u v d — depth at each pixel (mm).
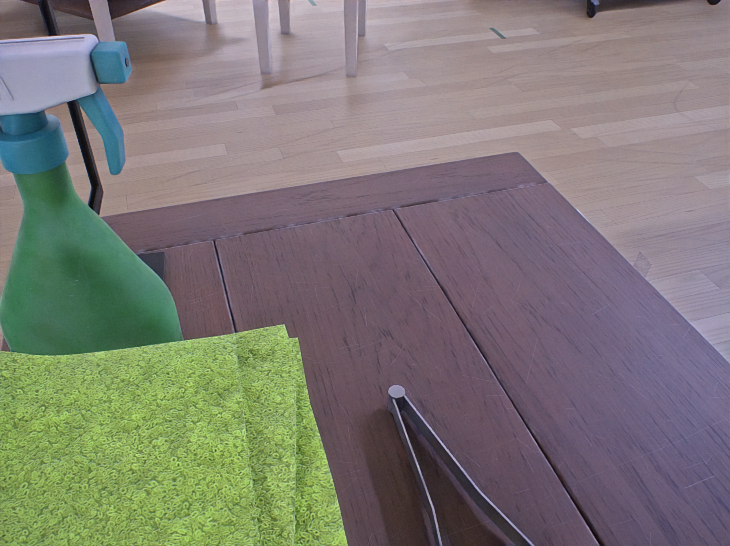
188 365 322
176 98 2618
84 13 2794
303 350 534
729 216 2008
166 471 276
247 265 618
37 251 367
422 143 2347
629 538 411
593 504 429
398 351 534
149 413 300
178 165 2218
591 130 2433
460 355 531
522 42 3116
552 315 568
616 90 2707
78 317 391
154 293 407
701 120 2505
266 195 710
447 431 473
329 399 495
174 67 2858
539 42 3118
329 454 458
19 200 2048
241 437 290
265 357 338
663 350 537
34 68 311
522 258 629
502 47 3064
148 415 299
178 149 2302
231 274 608
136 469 277
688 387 506
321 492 278
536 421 481
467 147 2327
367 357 529
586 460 455
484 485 440
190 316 564
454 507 427
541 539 410
